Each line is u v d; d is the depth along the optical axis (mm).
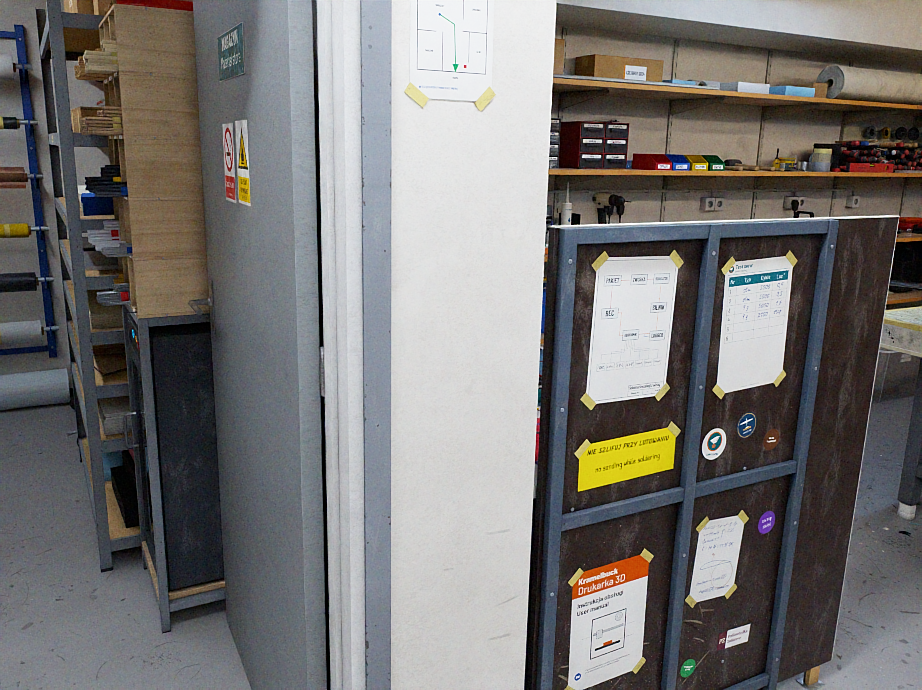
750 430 1850
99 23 2358
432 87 1253
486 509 1492
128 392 2630
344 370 1305
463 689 1563
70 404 4286
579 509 1647
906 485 3234
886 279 1971
